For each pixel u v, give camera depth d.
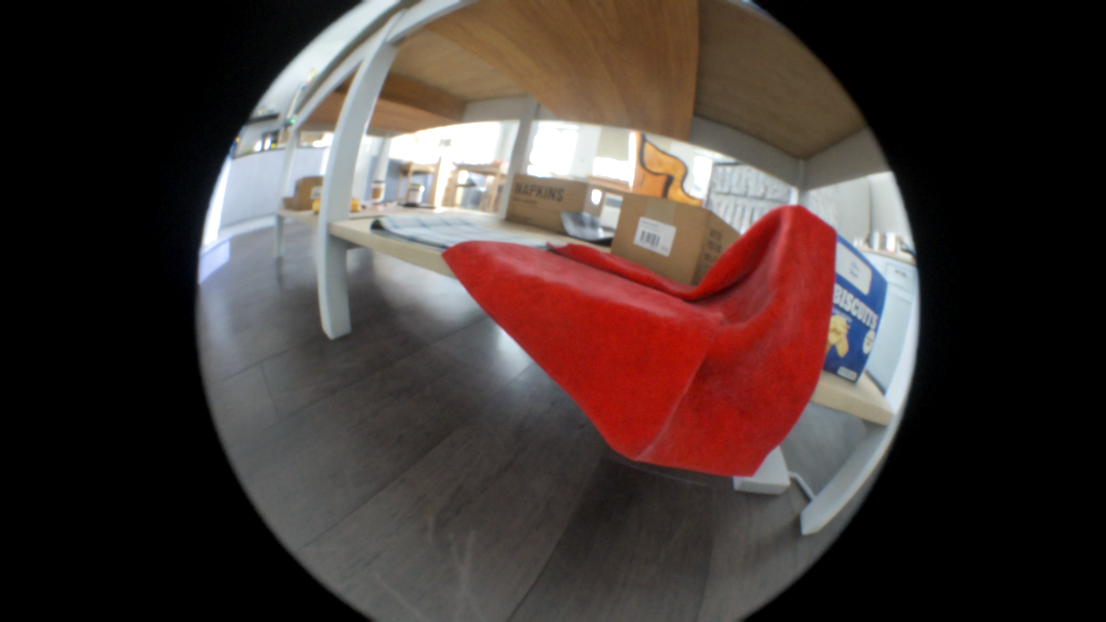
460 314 0.689
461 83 0.684
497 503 0.244
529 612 0.114
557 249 0.331
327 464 0.191
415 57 0.432
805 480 0.254
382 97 0.534
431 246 0.256
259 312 0.364
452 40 0.281
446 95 0.782
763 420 0.159
